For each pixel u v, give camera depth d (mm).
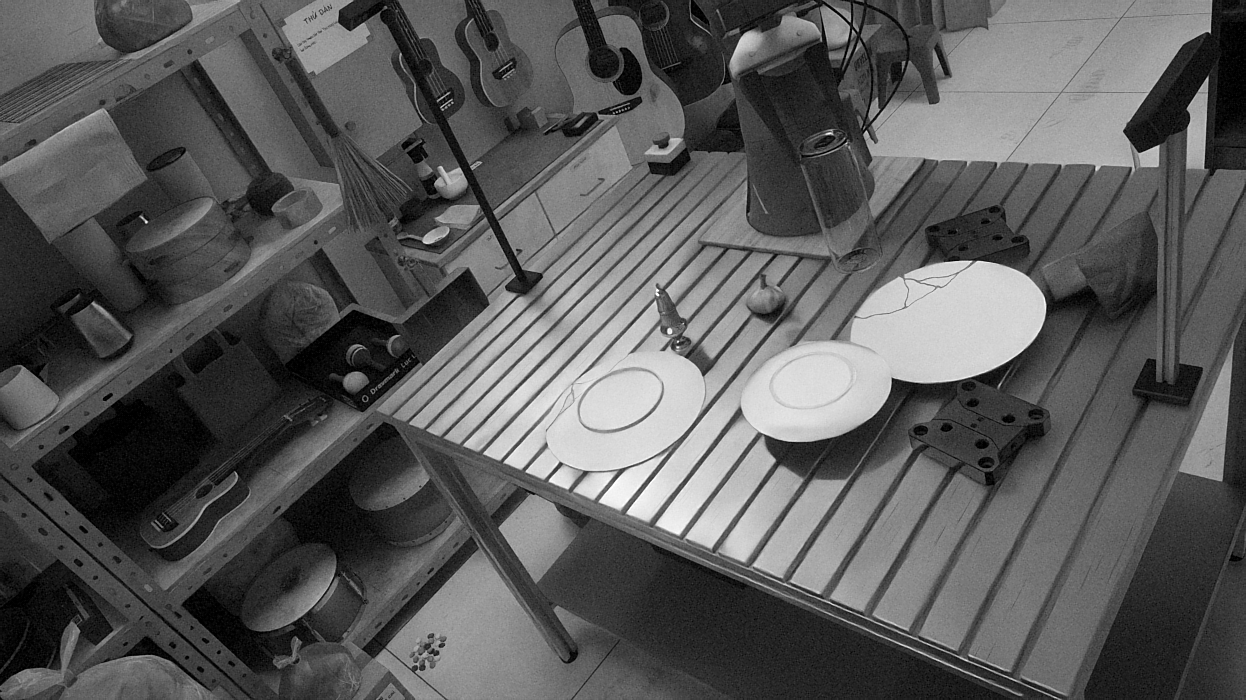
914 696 1556
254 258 1970
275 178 2105
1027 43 3698
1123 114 3071
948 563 1004
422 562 2431
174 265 1861
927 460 1121
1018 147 3144
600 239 1864
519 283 1818
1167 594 1535
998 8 4021
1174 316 1000
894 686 1583
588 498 1287
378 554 2520
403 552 2489
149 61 1696
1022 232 1394
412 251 2543
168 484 2250
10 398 1671
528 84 2842
